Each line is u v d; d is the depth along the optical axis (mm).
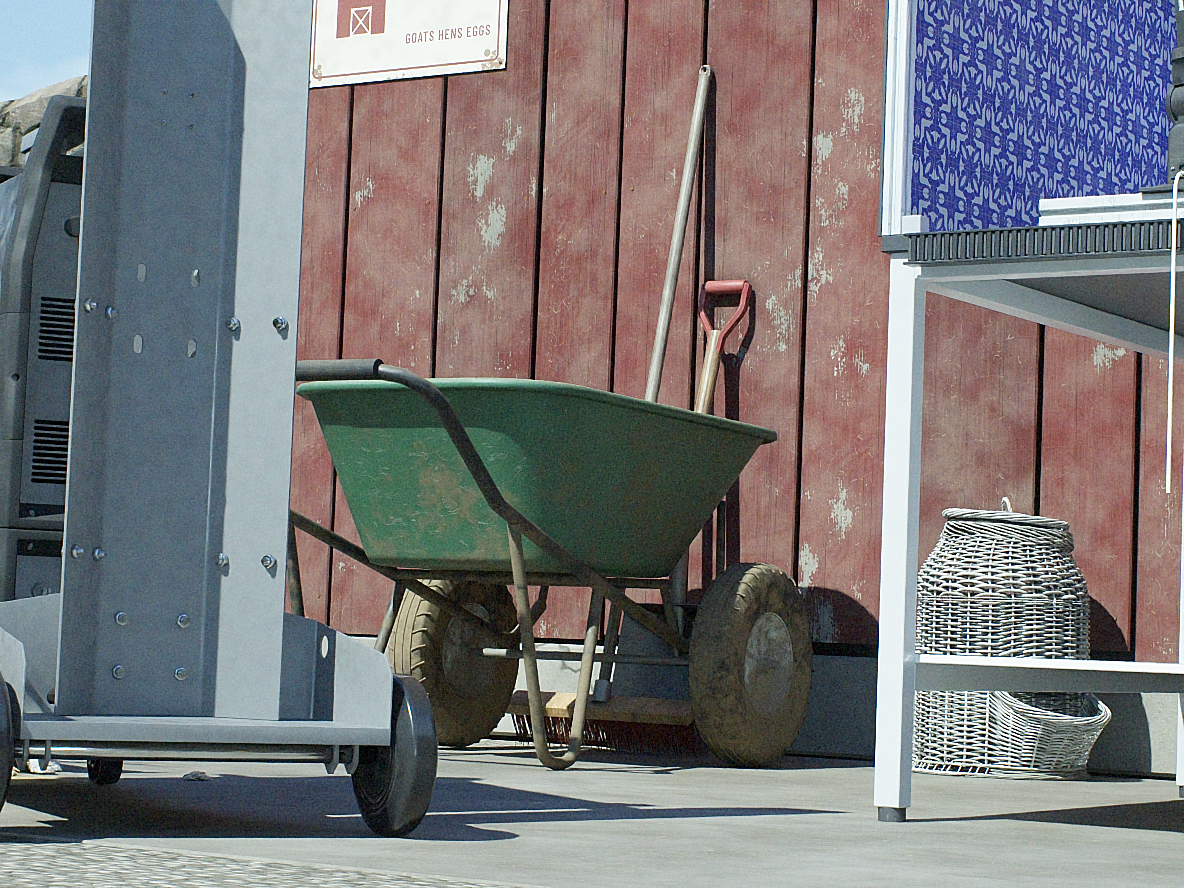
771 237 5888
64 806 3378
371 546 5004
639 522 5059
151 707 3157
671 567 5207
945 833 3510
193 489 3193
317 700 3245
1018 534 5157
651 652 5761
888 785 3698
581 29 6211
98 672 3130
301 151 3188
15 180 3363
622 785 4355
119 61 3156
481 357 6287
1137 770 5341
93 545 3113
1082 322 4235
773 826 3517
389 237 6466
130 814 3284
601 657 5375
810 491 5785
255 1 3232
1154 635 5337
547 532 4824
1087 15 4384
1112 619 5388
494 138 6319
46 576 3244
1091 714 5219
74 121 3280
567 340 6159
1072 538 5243
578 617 6080
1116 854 3254
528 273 6234
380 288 6468
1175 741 5304
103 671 3133
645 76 6102
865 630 5686
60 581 3251
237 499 3186
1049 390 5505
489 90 6339
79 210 3291
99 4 3091
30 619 3101
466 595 5529
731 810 3817
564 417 4768
